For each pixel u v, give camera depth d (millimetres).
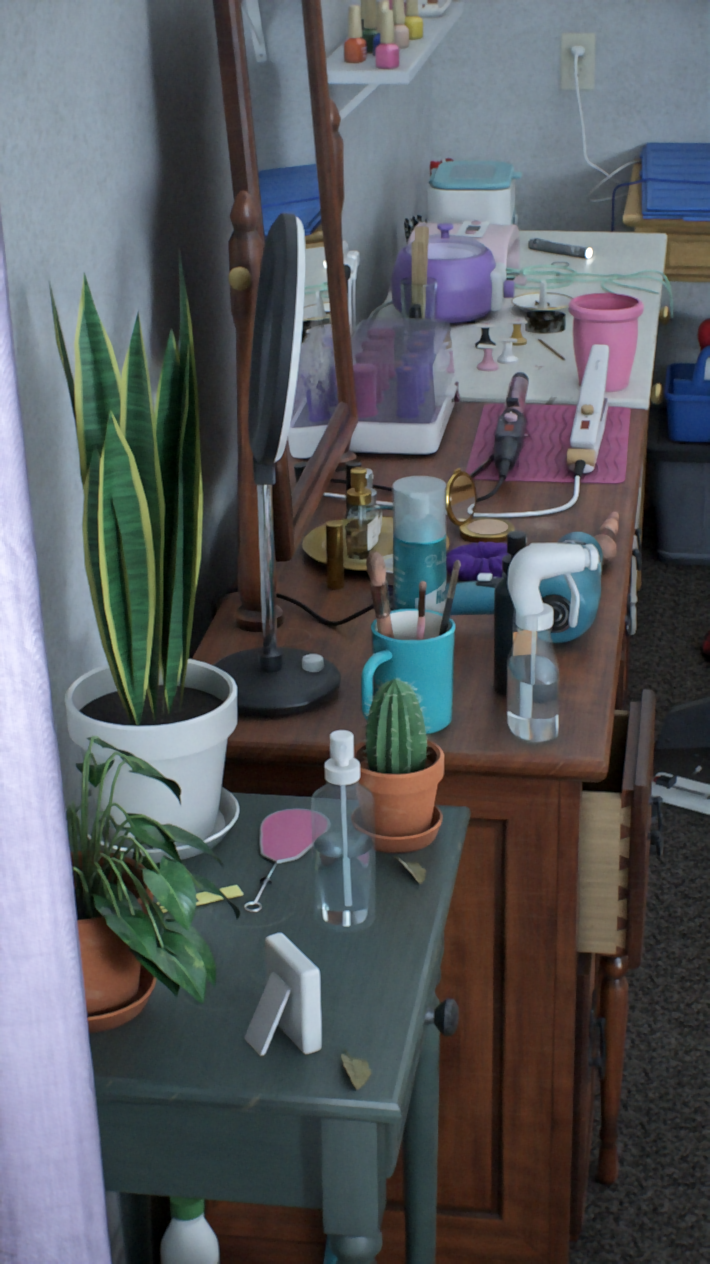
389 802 1929
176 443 1852
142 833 1679
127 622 1873
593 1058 2334
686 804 3569
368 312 3868
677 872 3393
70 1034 1288
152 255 2334
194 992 1637
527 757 2078
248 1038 1687
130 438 1820
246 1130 1686
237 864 1938
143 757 1886
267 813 2023
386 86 3955
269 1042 1670
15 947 1258
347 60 3272
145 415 1800
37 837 1232
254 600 2345
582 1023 2234
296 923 1846
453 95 4591
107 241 2155
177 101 2411
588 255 3799
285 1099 1625
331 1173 1670
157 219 2348
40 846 1235
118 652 1878
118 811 1933
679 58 4492
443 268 3383
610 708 2172
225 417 2734
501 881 2159
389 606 2094
